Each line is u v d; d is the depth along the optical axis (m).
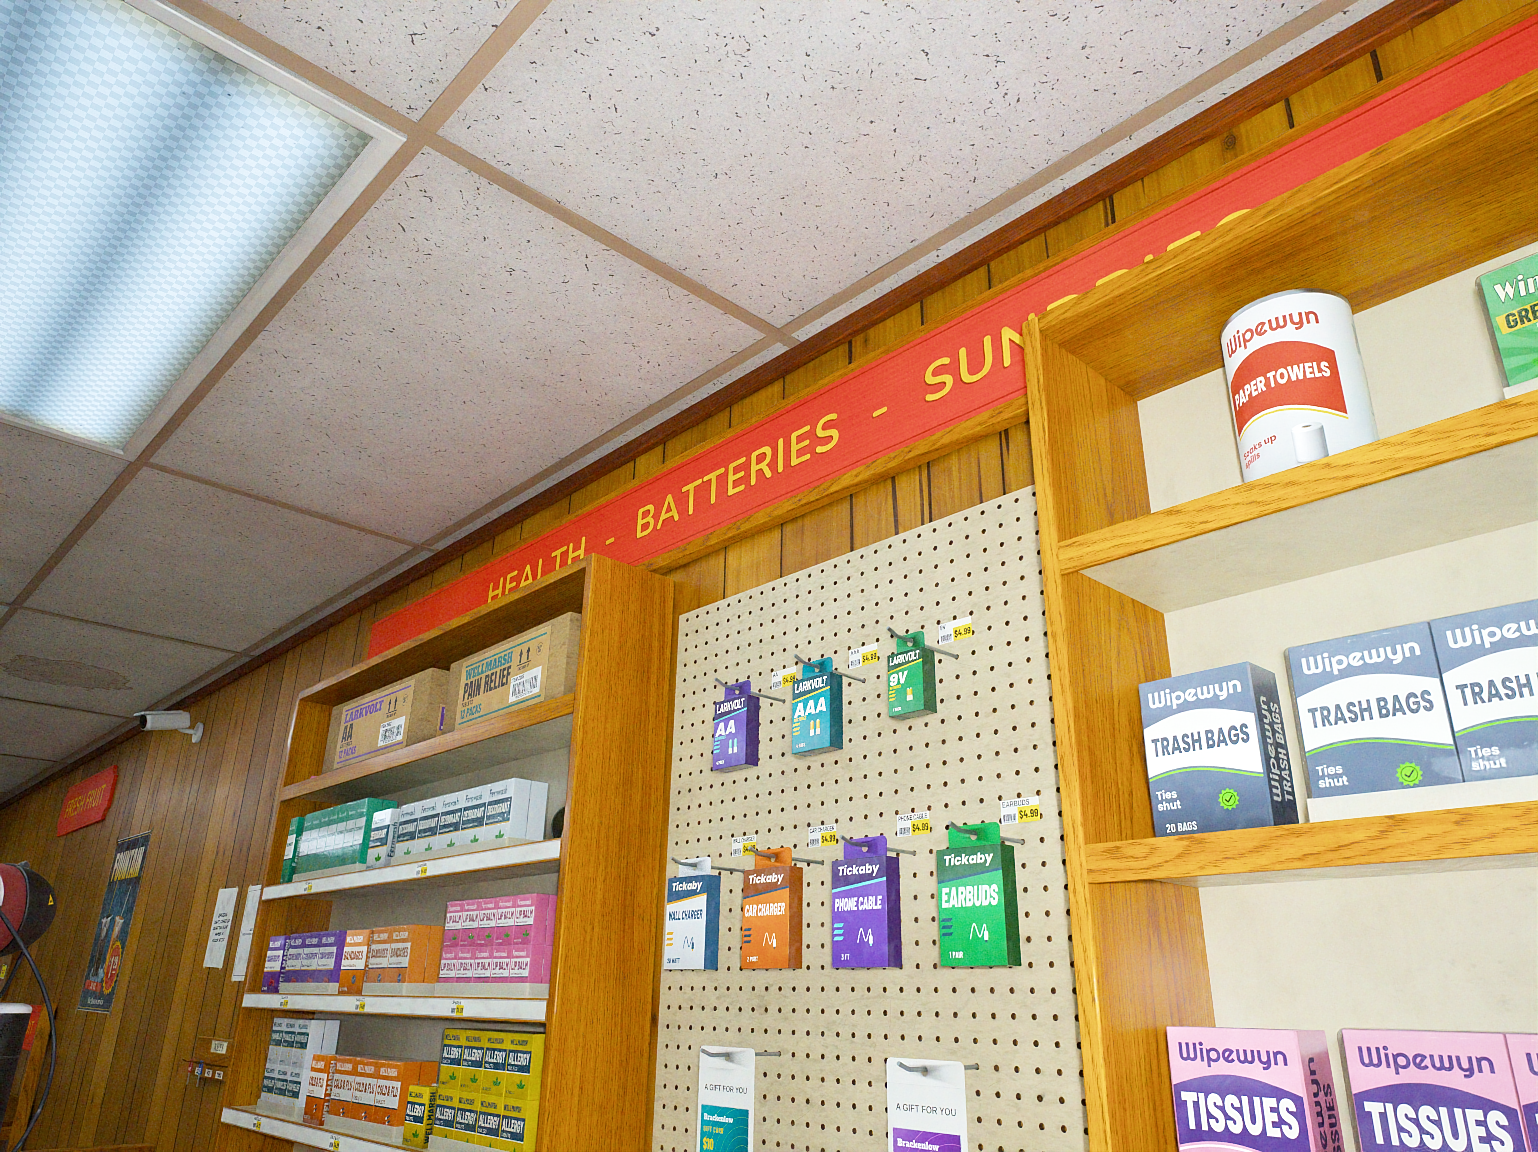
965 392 1.406
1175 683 0.922
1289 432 0.928
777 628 1.572
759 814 1.495
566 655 1.723
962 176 1.377
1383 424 1.021
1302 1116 0.766
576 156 1.356
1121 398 1.203
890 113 1.282
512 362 1.797
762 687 1.562
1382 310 1.051
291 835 2.403
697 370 1.810
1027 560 1.273
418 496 2.286
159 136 1.325
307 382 1.867
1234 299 1.049
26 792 5.676
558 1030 1.468
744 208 1.440
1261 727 0.862
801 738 1.330
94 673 3.618
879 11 1.151
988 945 1.058
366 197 1.427
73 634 3.225
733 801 1.545
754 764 1.406
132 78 1.242
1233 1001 0.981
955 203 1.424
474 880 1.985
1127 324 1.091
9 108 1.287
